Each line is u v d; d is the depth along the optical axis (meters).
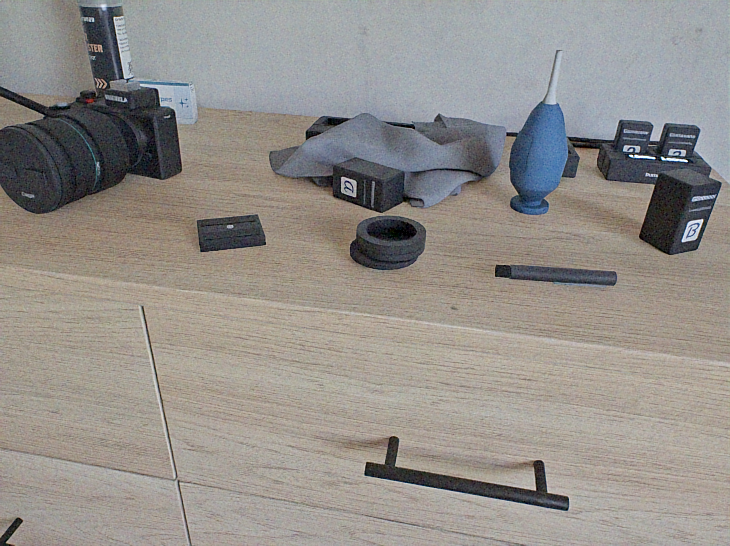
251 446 0.550
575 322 0.432
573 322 0.432
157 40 0.932
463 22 0.832
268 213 0.588
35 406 0.583
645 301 0.461
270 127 0.862
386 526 0.572
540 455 0.485
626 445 0.462
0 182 0.564
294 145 0.789
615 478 0.482
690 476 0.465
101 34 0.815
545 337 0.414
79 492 0.646
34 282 0.480
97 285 0.468
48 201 0.548
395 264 0.482
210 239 0.510
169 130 0.643
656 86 0.826
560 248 0.539
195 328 0.487
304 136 0.827
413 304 0.447
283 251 0.517
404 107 0.910
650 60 0.811
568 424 0.462
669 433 0.448
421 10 0.835
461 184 0.678
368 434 0.512
